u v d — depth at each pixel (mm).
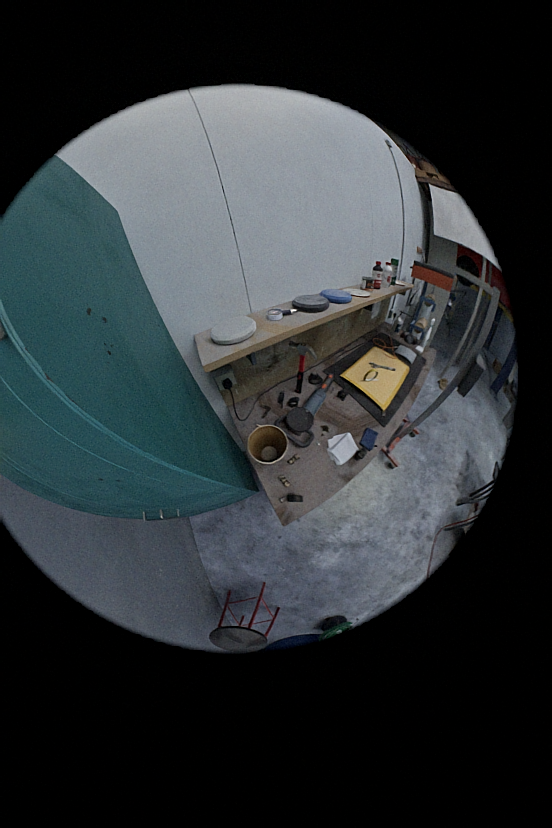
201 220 308
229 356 377
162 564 366
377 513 569
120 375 139
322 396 649
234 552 674
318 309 442
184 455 210
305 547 598
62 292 66
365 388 632
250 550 674
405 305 1219
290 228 396
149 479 163
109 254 159
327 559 456
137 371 182
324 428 588
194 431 320
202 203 275
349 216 394
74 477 104
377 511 582
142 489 183
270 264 467
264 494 1035
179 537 668
